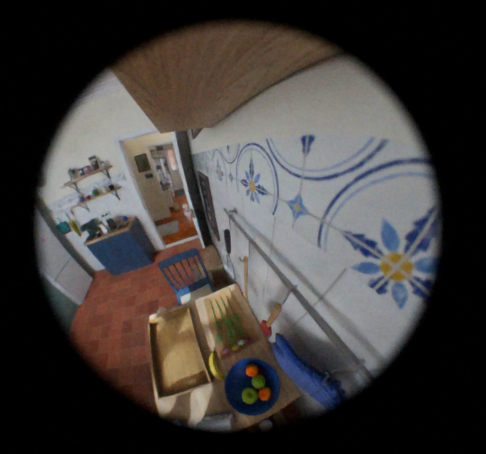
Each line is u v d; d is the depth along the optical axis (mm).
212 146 504
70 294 1005
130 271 1858
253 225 346
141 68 57
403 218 60
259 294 482
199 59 68
